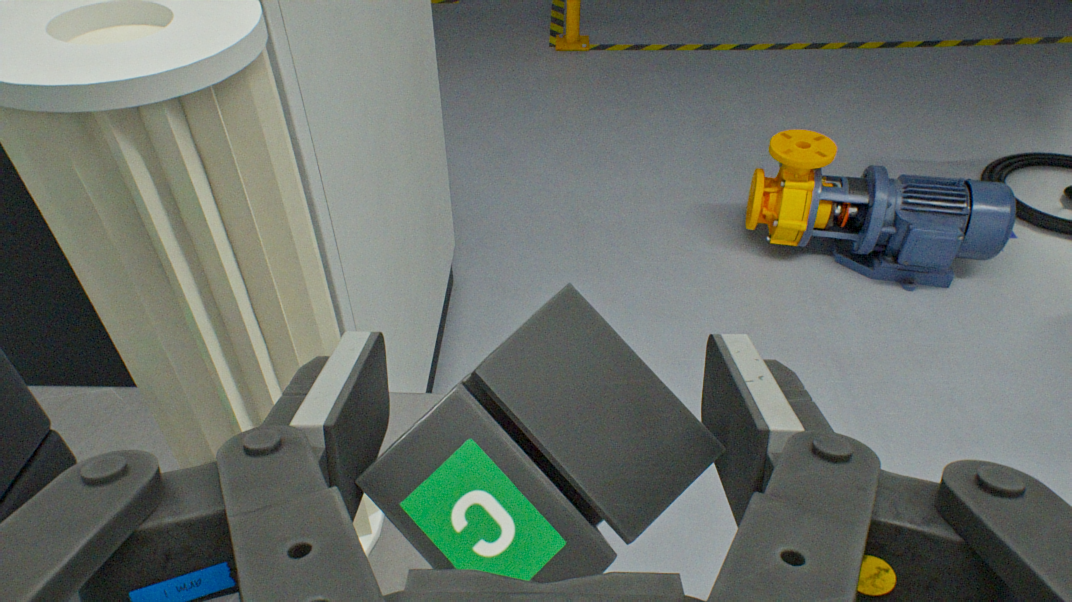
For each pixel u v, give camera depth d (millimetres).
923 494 106
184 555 104
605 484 130
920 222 1623
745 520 85
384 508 127
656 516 130
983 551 94
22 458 258
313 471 102
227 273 169
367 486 127
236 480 101
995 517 94
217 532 104
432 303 1432
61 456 276
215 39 149
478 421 130
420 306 1311
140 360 184
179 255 164
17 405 254
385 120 1031
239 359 191
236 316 178
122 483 101
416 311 1277
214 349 181
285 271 186
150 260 166
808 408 127
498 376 131
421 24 1272
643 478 131
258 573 78
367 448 137
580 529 129
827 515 87
